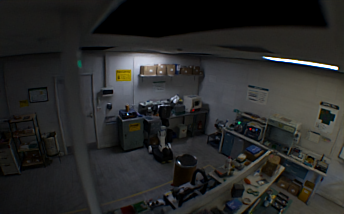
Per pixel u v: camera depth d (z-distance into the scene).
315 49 0.750
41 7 0.400
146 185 3.024
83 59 3.476
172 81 4.914
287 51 1.162
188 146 4.597
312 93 2.477
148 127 4.183
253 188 1.458
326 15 0.257
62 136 3.620
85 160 0.637
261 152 1.938
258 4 0.345
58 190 2.572
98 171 3.314
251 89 3.791
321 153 2.314
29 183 2.545
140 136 4.269
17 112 2.927
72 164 3.426
